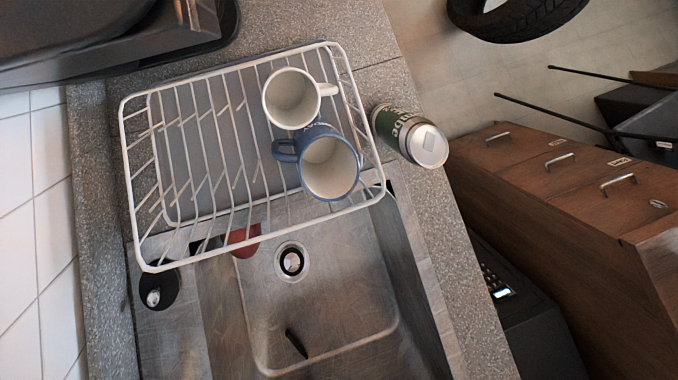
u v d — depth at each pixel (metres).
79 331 0.276
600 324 0.606
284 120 0.313
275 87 0.385
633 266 0.507
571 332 0.690
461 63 1.312
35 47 0.104
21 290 0.234
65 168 0.321
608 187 0.666
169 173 0.374
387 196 0.397
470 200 1.015
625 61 1.327
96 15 0.108
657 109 0.841
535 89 1.281
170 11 0.125
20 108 0.284
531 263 0.779
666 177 0.641
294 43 0.435
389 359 0.414
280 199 0.369
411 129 0.295
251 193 0.369
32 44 0.104
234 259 0.479
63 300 0.269
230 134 0.391
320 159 0.359
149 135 0.391
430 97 1.264
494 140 1.048
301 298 0.465
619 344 0.571
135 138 0.390
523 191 0.753
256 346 0.443
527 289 0.712
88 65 0.174
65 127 0.338
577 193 0.679
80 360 0.268
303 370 0.429
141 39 0.129
